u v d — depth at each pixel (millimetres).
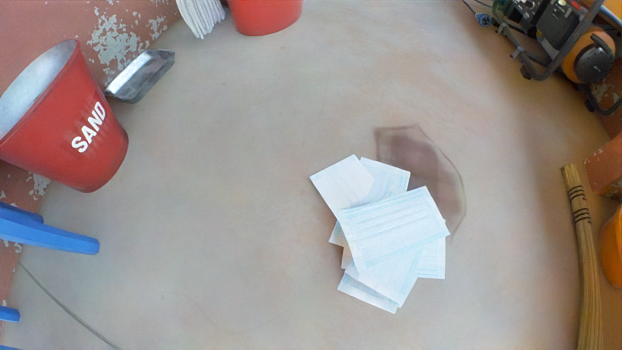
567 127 517
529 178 428
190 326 303
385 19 715
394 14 740
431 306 321
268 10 573
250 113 496
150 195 405
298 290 337
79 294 302
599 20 478
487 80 583
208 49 622
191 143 460
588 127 529
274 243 371
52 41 326
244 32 640
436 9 802
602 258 316
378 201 379
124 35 546
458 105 522
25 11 224
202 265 350
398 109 506
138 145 460
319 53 600
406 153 451
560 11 404
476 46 676
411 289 335
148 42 656
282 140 463
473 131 485
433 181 423
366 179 415
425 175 429
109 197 400
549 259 340
